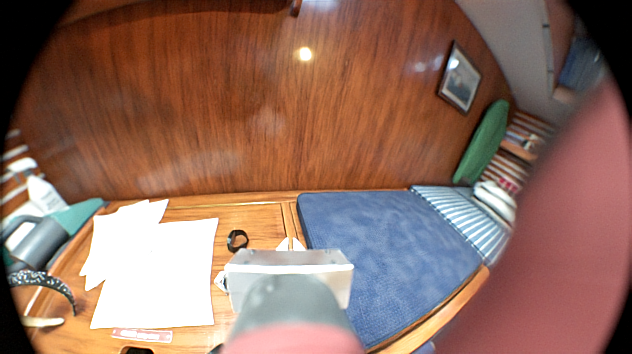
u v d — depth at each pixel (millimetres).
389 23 279
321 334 53
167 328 162
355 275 289
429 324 231
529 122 605
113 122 215
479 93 503
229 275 119
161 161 351
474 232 499
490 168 1008
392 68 380
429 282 288
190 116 316
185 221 365
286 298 74
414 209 530
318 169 565
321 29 272
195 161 398
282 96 371
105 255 196
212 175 448
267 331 51
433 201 661
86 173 230
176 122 308
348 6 236
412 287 276
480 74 411
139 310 158
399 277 292
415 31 298
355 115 467
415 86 436
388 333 203
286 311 64
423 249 367
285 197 544
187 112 306
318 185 613
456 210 622
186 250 295
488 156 794
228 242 313
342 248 342
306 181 584
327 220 411
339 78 375
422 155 677
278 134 440
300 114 420
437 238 412
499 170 936
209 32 203
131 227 282
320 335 52
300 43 287
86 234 196
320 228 385
